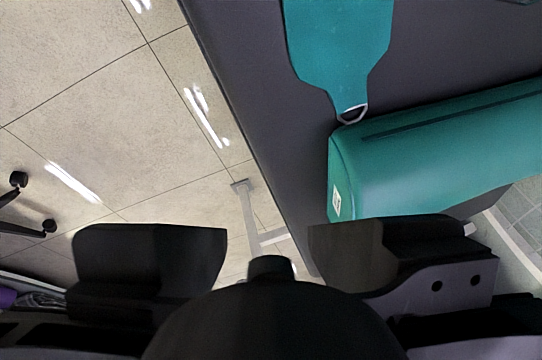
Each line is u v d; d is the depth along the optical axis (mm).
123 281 71
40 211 1056
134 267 70
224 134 985
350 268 90
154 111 837
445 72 267
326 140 317
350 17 196
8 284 1279
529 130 271
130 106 798
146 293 67
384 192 276
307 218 458
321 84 246
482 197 615
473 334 59
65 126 781
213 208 1334
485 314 61
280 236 1026
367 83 262
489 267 56
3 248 1203
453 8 208
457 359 53
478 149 271
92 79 691
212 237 117
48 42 578
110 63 672
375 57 232
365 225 79
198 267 100
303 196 402
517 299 65
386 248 65
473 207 658
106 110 784
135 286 70
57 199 1027
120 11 574
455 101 288
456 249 60
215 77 238
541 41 257
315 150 327
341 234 97
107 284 70
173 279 80
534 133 272
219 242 127
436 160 271
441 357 53
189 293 91
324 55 221
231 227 1515
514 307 61
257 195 1329
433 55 247
